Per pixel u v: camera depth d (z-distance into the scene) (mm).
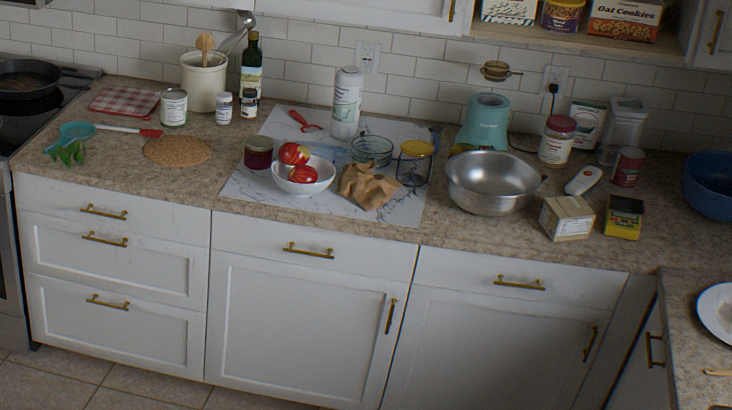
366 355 2355
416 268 2179
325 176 2321
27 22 3029
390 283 2222
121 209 2405
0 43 3101
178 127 2645
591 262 2004
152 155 2476
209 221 2325
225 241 2335
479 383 2274
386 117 2718
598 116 2438
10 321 2703
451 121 2671
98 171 2407
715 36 1967
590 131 2450
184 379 2739
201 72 2684
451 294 2176
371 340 2327
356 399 2436
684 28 2124
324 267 2267
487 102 2496
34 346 2800
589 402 2175
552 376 2189
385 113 2734
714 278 1876
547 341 2150
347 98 2508
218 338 2490
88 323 2649
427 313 2233
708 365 1597
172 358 2597
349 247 2217
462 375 2281
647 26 2131
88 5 2924
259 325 2430
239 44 2802
